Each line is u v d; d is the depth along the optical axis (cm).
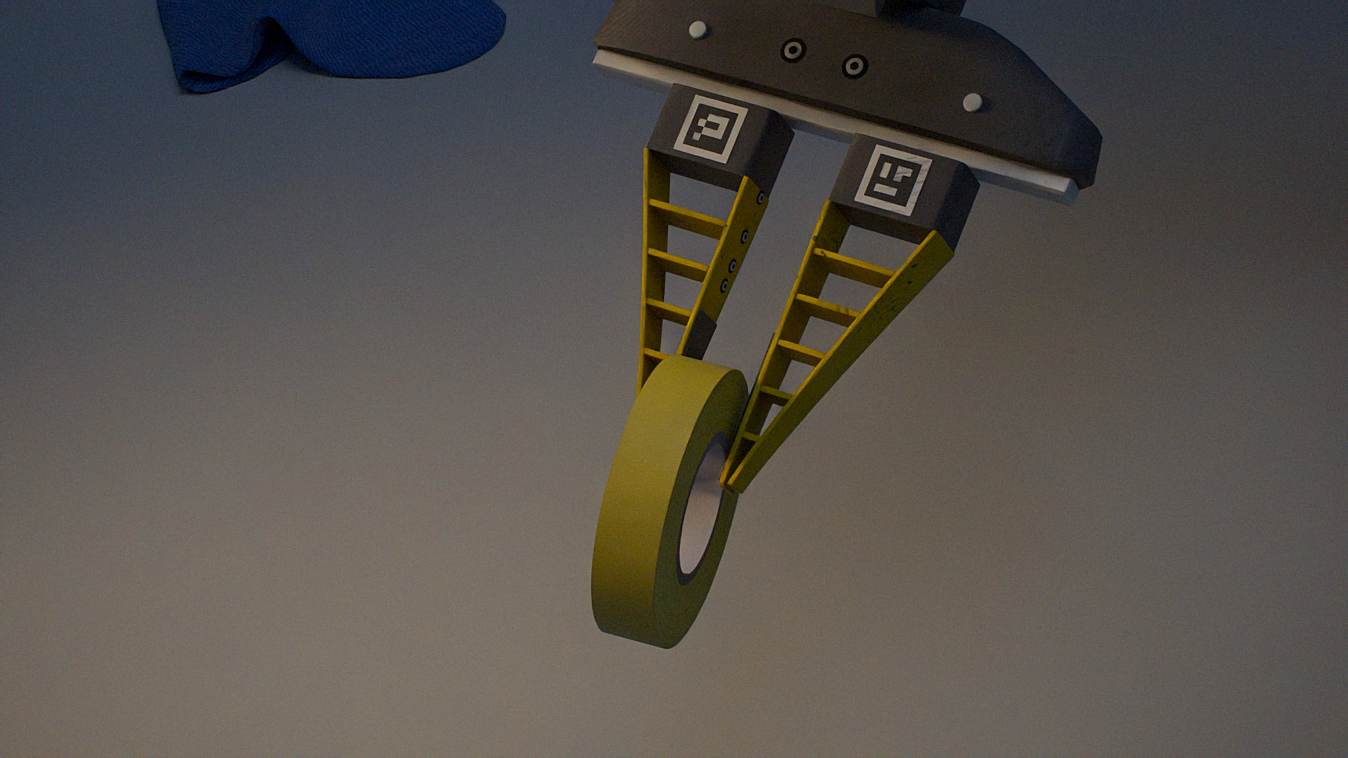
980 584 98.2
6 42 131.8
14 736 98.3
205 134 124.1
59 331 115.0
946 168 83.6
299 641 100.2
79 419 110.7
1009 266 110.8
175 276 116.8
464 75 125.0
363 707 97.4
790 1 86.9
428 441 107.3
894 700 94.7
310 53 125.8
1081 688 94.0
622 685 96.7
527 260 114.7
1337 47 118.8
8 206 122.0
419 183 119.5
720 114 86.8
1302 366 104.4
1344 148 113.7
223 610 101.8
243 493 106.4
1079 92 118.6
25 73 129.6
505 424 107.5
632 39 88.6
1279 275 108.4
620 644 98.2
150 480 107.6
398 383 110.0
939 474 102.5
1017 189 84.0
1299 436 101.6
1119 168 114.5
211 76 127.0
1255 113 116.1
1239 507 99.4
